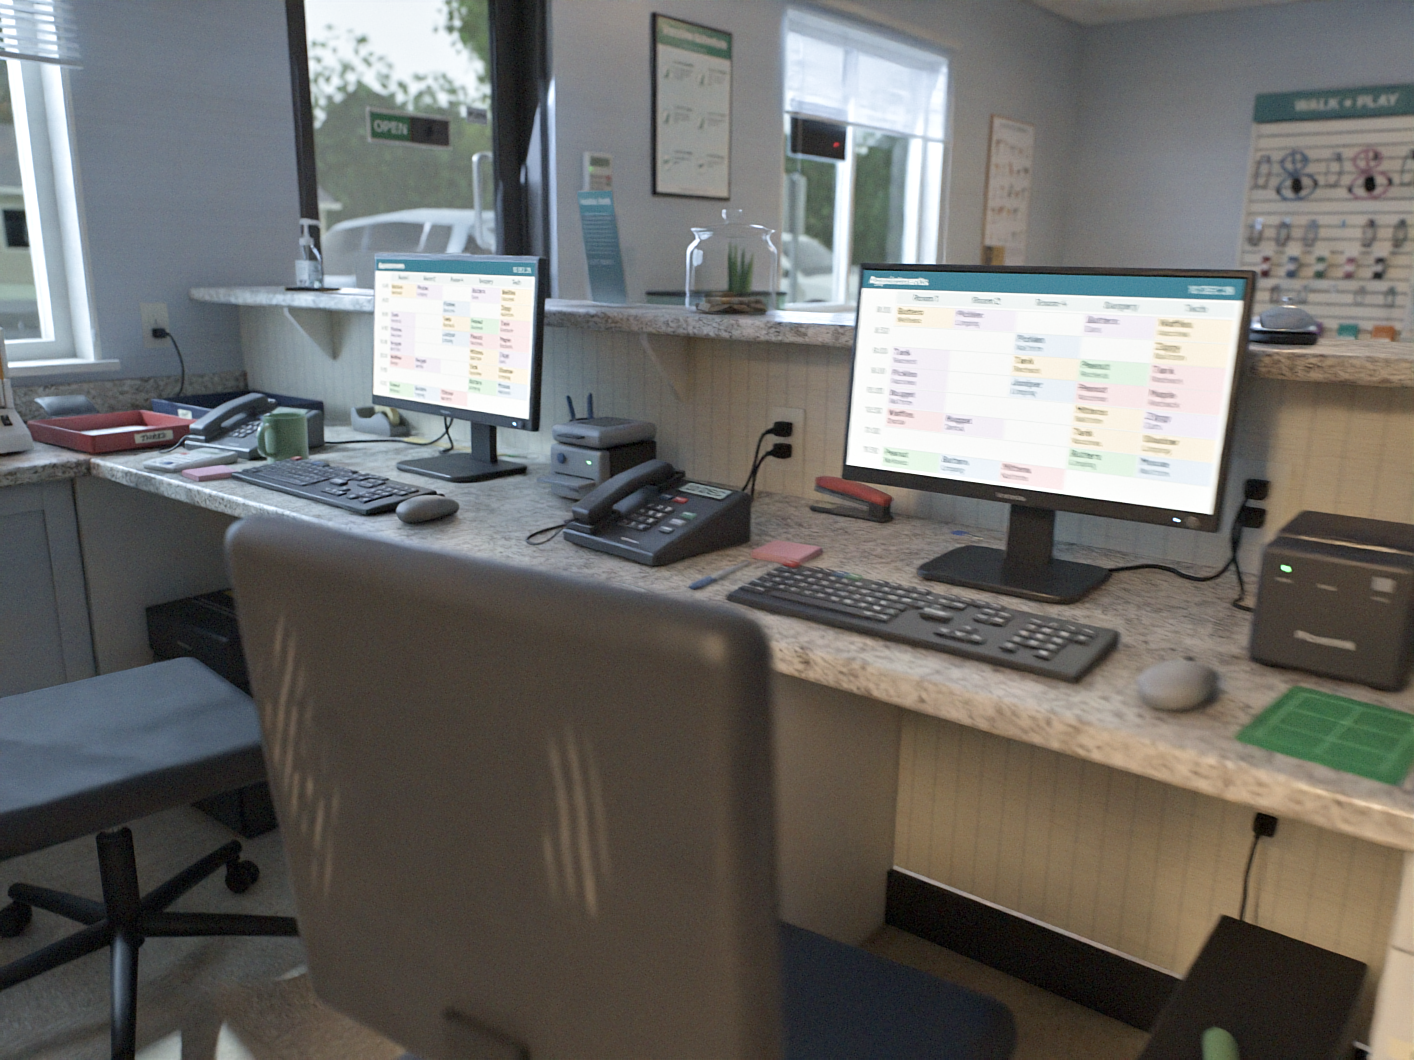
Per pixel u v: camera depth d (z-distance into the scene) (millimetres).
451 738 694
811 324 1762
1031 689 1114
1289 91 6609
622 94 4059
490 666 654
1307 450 1482
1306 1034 1216
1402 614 1089
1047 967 1836
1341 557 1116
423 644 680
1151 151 7140
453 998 780
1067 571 1490
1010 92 6570
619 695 604
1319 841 1562
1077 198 7479
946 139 5952
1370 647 1112
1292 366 1349
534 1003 731
